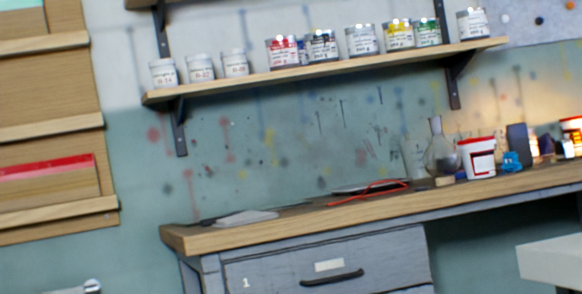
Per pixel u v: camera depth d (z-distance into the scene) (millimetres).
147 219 2837
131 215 2827
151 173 2841
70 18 2778
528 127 3111
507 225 3091
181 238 2287
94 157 2789
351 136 2979
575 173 2483
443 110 3047
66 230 2769
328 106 2964
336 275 2341
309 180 2948
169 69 2634
